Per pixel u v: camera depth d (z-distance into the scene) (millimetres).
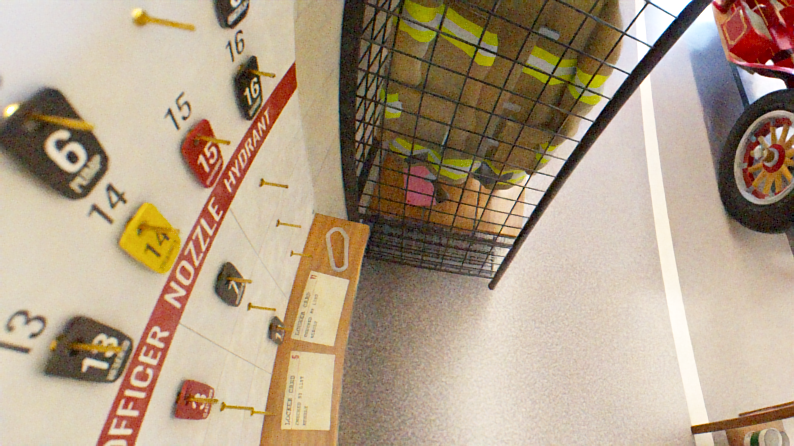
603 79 771
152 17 73
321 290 412
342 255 470
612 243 1879
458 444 867
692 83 3470
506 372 1143
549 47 668
